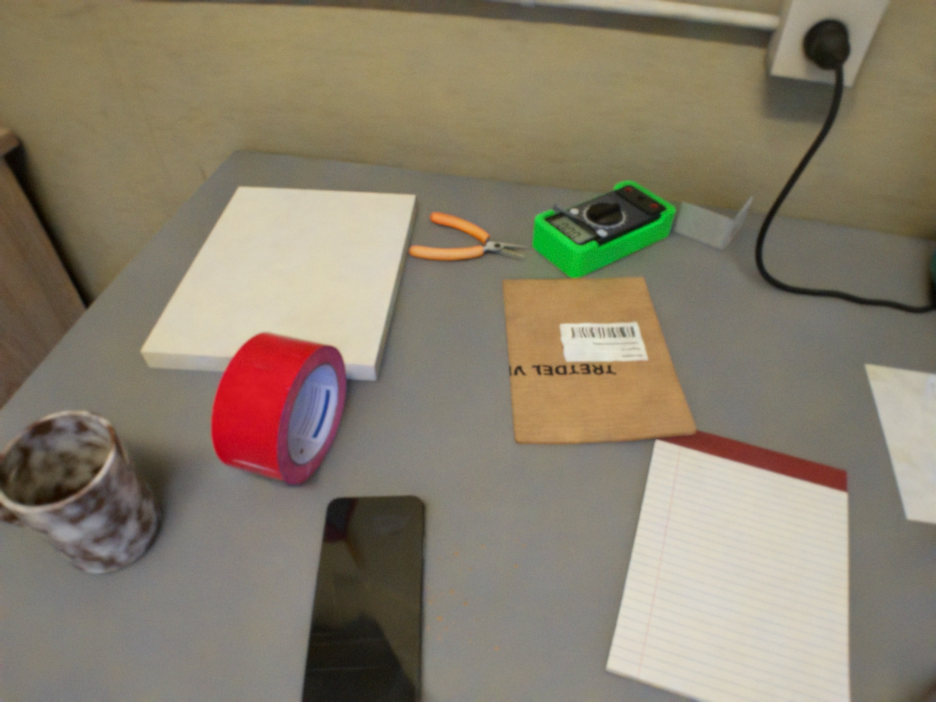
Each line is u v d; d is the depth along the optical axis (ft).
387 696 1.247
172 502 1.576
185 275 2.186
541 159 2.561
